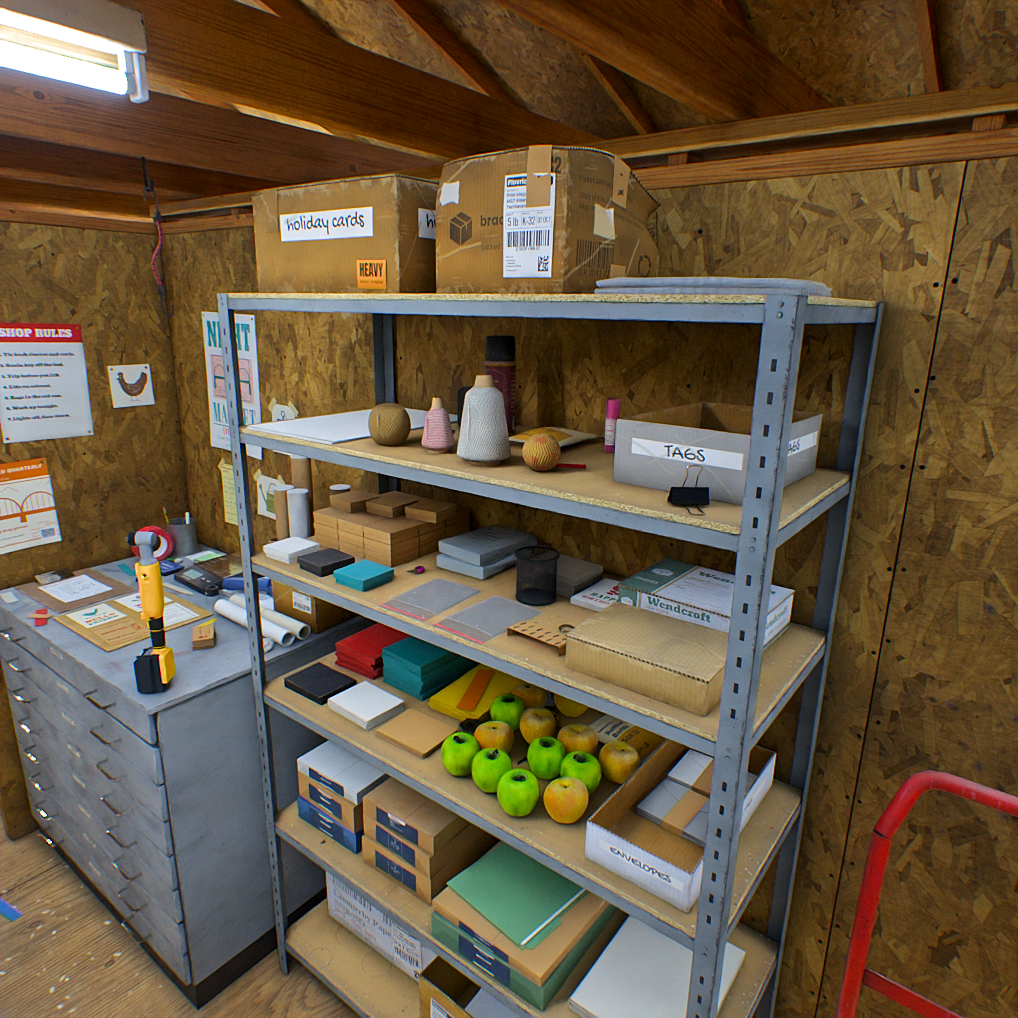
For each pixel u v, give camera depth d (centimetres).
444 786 138.0
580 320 149.3
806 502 101.1
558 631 127.7
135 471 251.3
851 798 134.8
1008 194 102.0
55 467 230.7
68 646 186.9
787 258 121.9
